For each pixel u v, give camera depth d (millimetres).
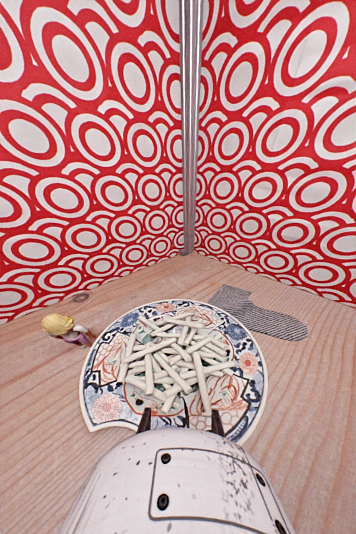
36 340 320
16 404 231
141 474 52
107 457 63
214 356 245
